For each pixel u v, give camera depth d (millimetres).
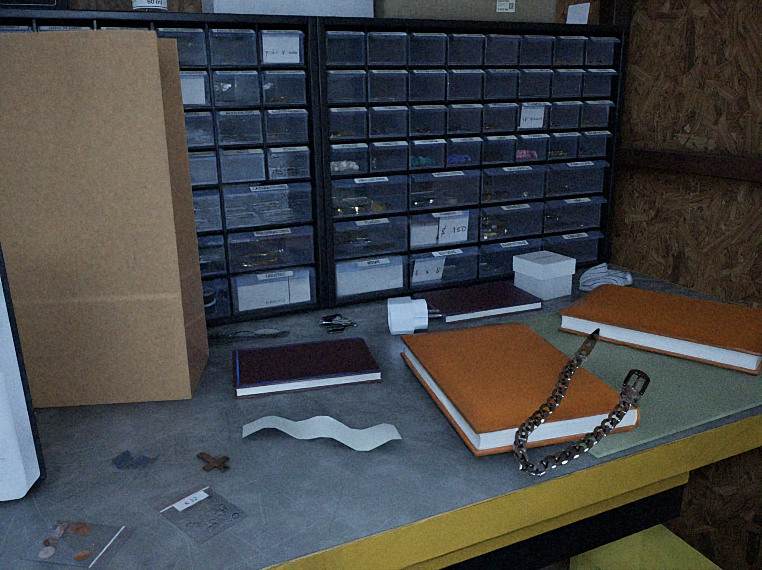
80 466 512
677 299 781
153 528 437
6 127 544
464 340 666
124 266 584
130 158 555
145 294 592
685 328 687
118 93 536
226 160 923
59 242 573
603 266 947
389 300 783
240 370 656
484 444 505
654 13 1069
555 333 763
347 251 924
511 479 484
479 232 962
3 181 555
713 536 1103
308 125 818
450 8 859
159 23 725
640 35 1103
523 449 486
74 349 599
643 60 1104
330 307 878
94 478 496
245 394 624
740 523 1049
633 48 1121
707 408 578
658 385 625
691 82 1022
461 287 918
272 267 846
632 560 999
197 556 409
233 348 746
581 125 1050
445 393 560
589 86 1038
